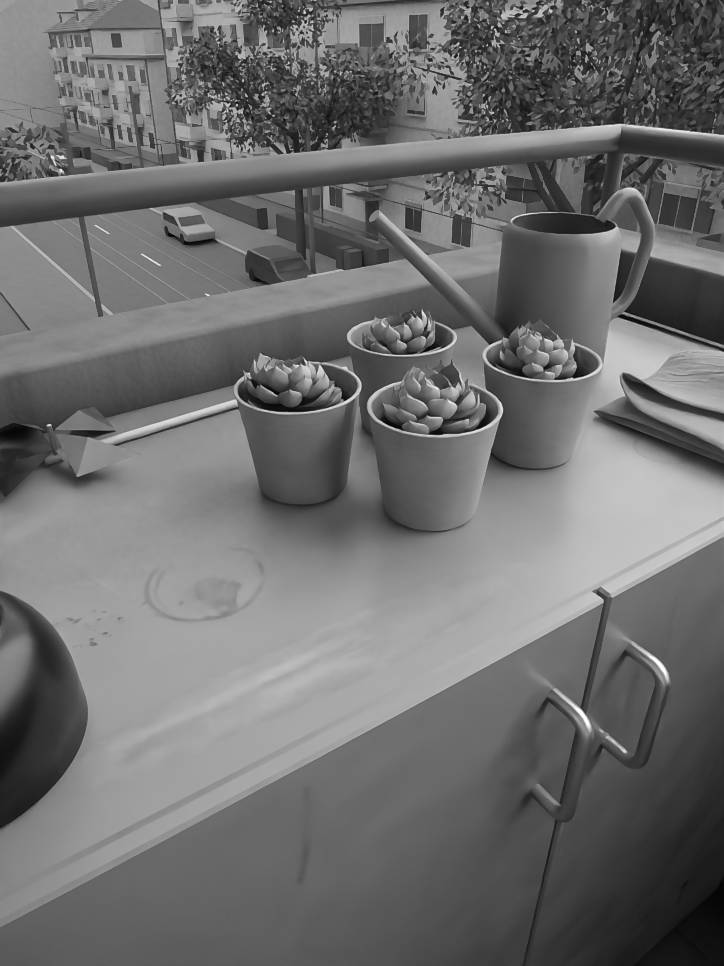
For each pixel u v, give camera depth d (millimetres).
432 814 442
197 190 652
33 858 303
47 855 304
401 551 484
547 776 514
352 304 758
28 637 328
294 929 411
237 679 388
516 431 555
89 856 306
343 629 421
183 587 454
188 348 678
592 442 610
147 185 627
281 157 691
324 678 389
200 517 520
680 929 1053
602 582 456
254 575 463
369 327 631
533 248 659
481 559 476
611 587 453
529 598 442
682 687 587
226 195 674
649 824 706
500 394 547
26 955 298
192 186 647
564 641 438
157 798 327
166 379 680
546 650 431
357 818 395
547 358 534
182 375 687
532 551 482
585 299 673
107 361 641
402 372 573
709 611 548
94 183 606
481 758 445
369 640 413
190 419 644
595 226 723
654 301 905
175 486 556
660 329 843
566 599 441
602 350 720
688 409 618
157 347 661
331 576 462
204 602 442
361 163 730
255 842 353
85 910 306
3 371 600
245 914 376
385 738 376
